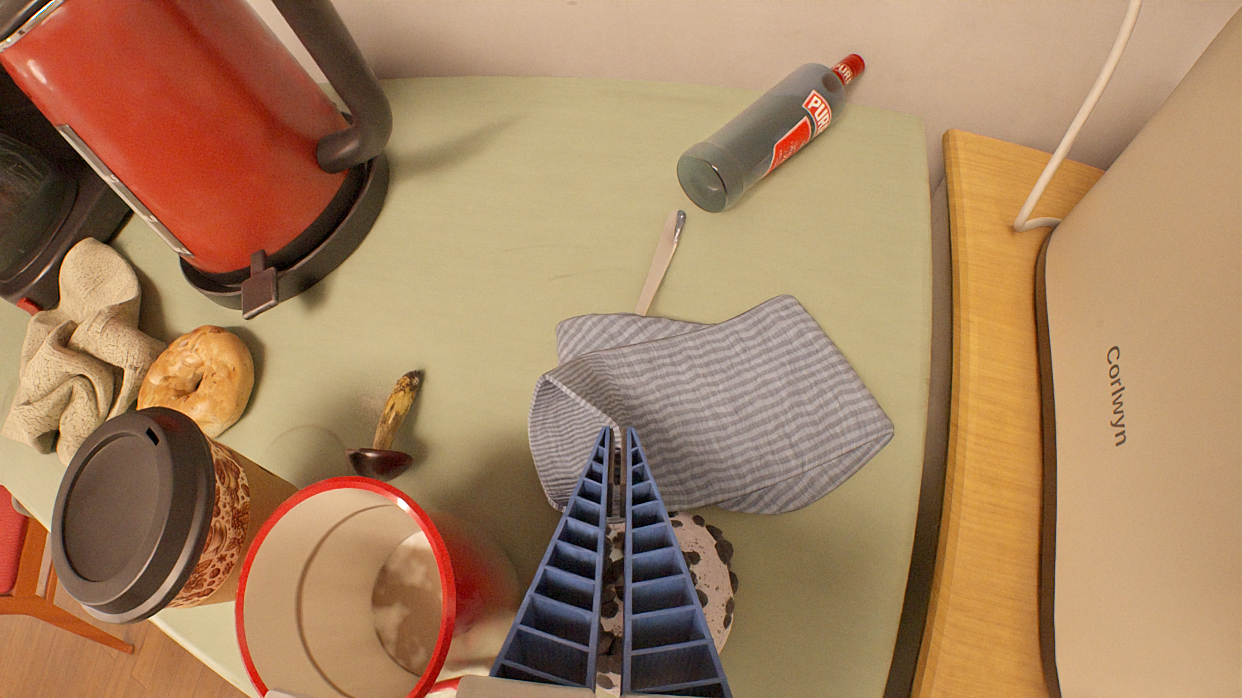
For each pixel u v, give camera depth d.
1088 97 0.145
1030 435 0.193
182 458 0.164
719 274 0.265
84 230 0.405
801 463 0.210
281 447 0.292
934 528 0.231
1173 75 0.164
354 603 0.220
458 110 0.371
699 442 0.222
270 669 0.153
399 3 0.358
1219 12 0.118
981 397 0.206
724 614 0.182
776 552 0.208
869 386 0.223
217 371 0.294
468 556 0.167
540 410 0.213
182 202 0.262
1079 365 0.166
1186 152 0.105
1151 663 0.099
